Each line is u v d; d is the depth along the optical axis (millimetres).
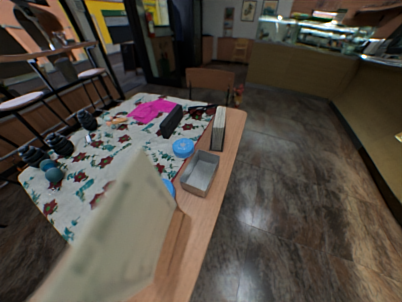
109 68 1893
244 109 2035
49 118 1370
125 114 566
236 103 2019
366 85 1511
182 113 517
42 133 1282
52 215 251
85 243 68
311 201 980
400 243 711
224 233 848
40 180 318
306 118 1881
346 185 1062
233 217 922
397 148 987
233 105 2128
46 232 790
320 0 2416
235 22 3550
